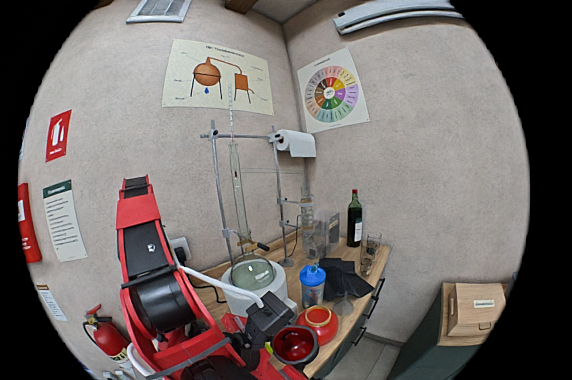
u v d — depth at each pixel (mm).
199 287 507
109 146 322
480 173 222
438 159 408
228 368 61
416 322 443
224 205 662
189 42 446
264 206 810
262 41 736
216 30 520
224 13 513
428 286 442
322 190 952
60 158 147
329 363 381
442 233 413
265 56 763
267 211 824
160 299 81
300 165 992
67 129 152
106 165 321
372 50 481
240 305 316
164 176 487
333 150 844
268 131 809
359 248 699
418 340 291
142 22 224
